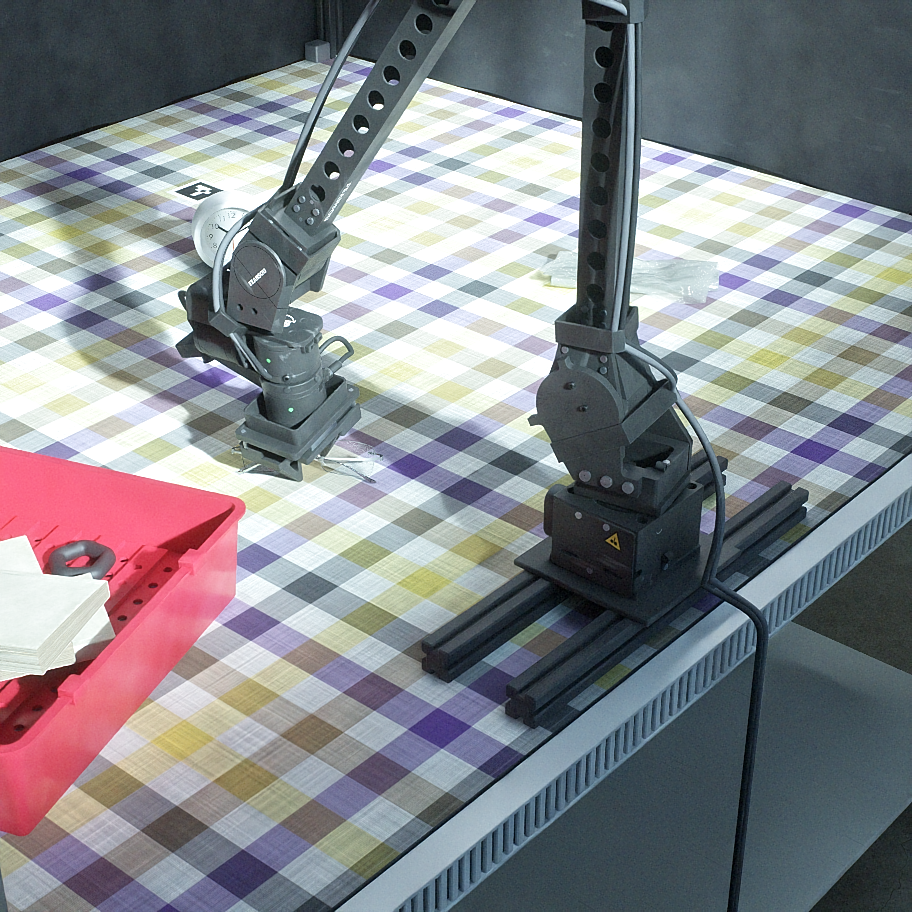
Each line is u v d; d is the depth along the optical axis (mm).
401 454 1721
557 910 2112
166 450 1726
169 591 1367
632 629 1429
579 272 1382
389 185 2318
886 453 1724
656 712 1418
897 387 1840
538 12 2508
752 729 1483
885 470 1699
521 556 1502
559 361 1398
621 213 1349
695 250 2140
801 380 1853
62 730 1268
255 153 2417
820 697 2463
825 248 2146
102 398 1817
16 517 1562
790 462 1709
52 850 1247
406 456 1717
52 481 1543
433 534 1598
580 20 2473
